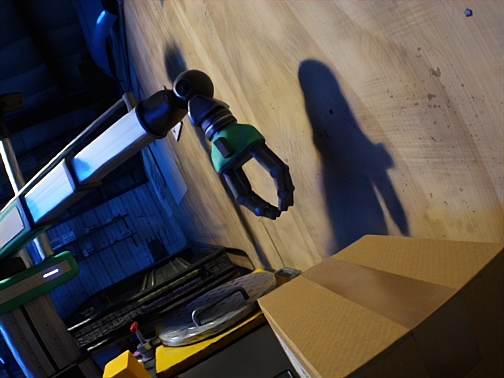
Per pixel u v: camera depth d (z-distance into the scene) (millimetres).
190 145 1570
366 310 248
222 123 523
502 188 308
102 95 4387
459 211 377
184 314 796
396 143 430
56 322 1020
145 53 1612
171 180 2920
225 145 500
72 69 5658
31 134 6086
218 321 633
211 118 524
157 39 1280
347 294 295
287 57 563
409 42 337
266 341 540
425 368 191
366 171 515
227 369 498
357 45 410
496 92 272
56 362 962
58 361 968
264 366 458
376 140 463
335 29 430
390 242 369
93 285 5994
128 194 6499
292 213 853
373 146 475
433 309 198
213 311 715
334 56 459
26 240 766
